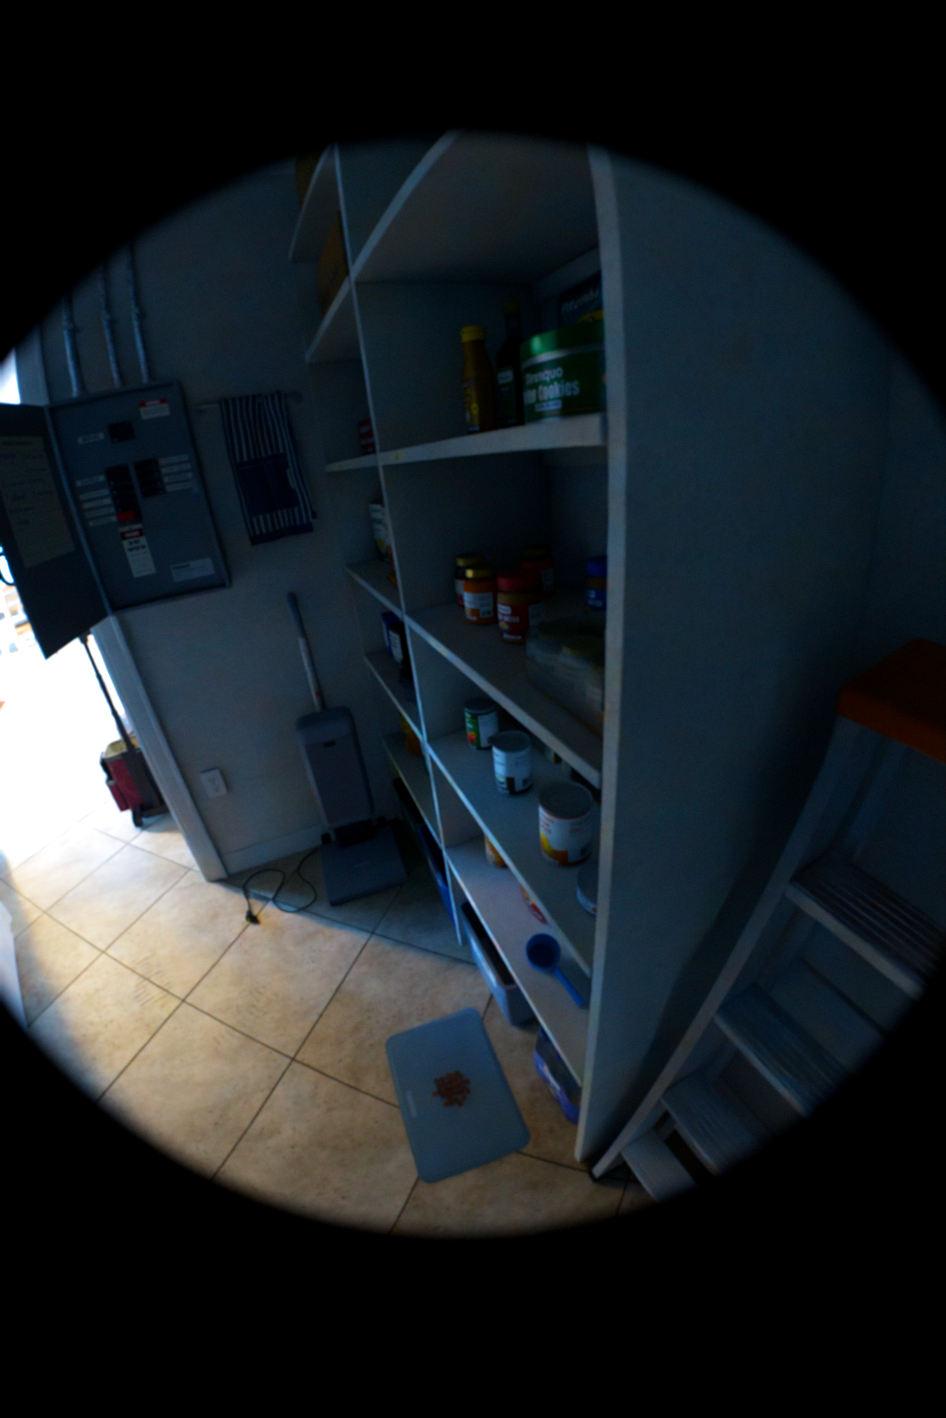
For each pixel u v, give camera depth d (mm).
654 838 520
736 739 515
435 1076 1173
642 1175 747
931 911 510
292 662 1717
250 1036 1303
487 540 1056
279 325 1321
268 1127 1068
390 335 831
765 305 332
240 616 1591
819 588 482
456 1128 1052
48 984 1443
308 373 1378
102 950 1591
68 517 1167
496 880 1222
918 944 394
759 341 342
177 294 1184
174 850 2069
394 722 1922
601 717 514
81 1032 1287
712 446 361
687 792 513
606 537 943
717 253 301
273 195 1161
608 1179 903
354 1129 1065
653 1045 780
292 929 1649
